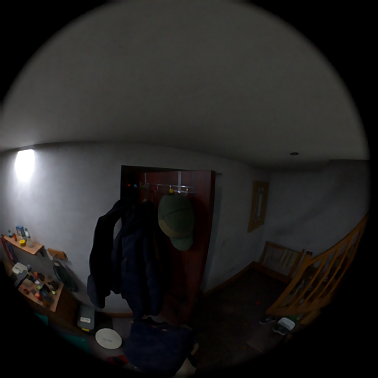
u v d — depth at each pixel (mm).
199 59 138
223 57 119
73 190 567
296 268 800
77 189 582
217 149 845
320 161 473
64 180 529
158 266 433
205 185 445
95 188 646
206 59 135
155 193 689
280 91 149
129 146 740
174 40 89
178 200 397
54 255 389
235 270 1447
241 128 444
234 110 319
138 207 565
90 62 92
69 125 335
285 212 1364
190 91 257
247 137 530
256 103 246
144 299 366
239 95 235
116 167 708
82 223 593
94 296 266
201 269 440
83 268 547
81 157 587
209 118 406
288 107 191
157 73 185
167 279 620
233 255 1338
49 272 319
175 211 371
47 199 447
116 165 707
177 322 535
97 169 648
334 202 459
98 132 499
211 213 449
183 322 476
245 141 593
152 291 373
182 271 533
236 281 1427
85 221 606
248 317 534
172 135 622
